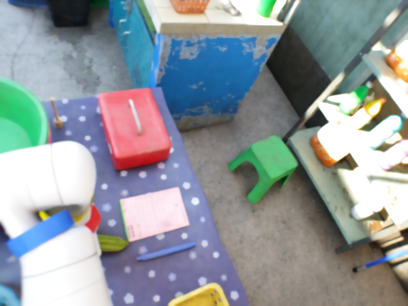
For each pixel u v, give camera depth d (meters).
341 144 1.624
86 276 0.262
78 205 0.312
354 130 1.497
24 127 0.585
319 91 1.978
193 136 1.746
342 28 1.718
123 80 1.799
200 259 0.638
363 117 1.439
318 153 1.771
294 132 1.774
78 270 0.258
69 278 0.251
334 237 1.693
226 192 1.610
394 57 1.251
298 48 2.071
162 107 0.839
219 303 0.570
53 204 0.273
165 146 0.689
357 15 1.608
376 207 1.483
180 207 0.683
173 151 0.769
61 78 1.642
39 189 0.257
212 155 1.717
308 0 1.900
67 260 0.254
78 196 0.284
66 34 1.845
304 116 1.656
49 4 1.682
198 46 1.183
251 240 1.503
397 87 1.192
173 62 1.200
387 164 1.363
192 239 0.656
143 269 0.584
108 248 0.558
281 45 2.220
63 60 1.719
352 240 1.533
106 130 0.672
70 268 0.254
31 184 0.254
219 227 1.481
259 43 1.338
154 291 0.567
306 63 2.032
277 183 1.770
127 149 0.650
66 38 1.826
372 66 1.235
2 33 1.671
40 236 0.249
